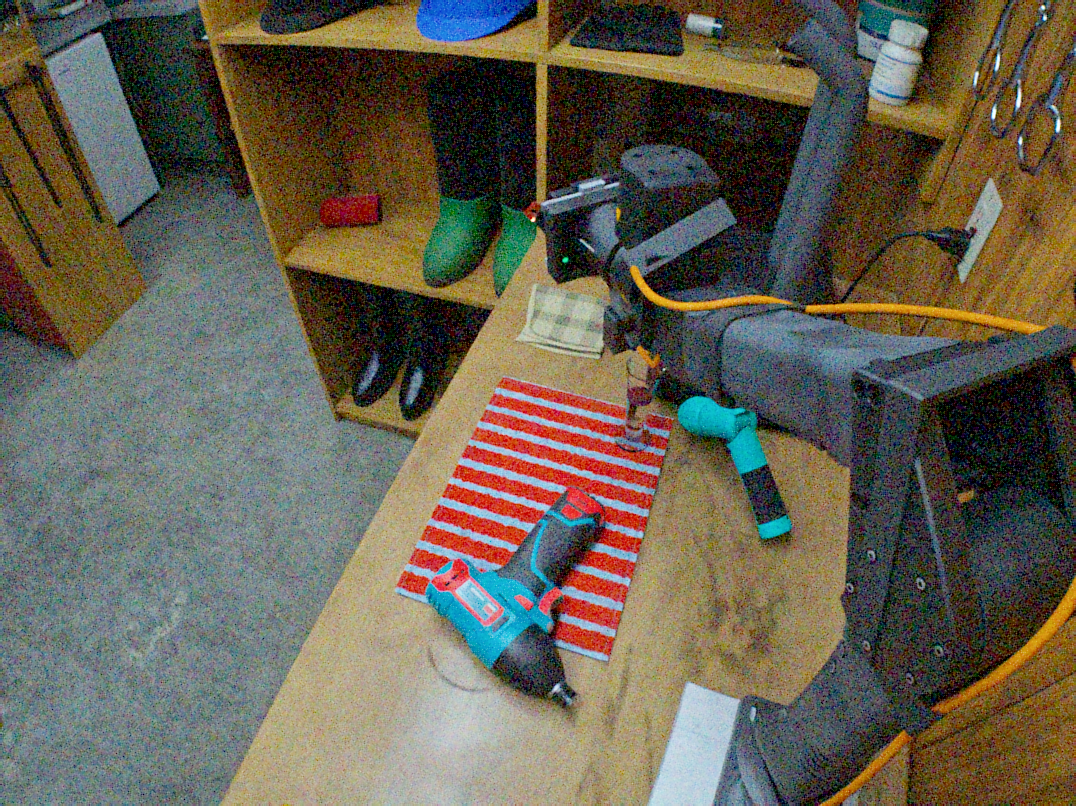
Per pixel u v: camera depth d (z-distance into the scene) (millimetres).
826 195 582
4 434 1873
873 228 1235
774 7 1022
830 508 695
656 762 524
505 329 884
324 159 1504
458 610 563
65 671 1375
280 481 1780
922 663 205
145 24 2281
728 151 2165
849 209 1526
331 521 1698
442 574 575
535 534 618
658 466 729
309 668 575
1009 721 402
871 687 260
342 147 1560
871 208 1285
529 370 833
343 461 1830
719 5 1053
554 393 801
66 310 2004
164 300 2320
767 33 1016
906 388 193
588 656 587
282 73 1262
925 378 197
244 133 1212
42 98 1629
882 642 227
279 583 1572
